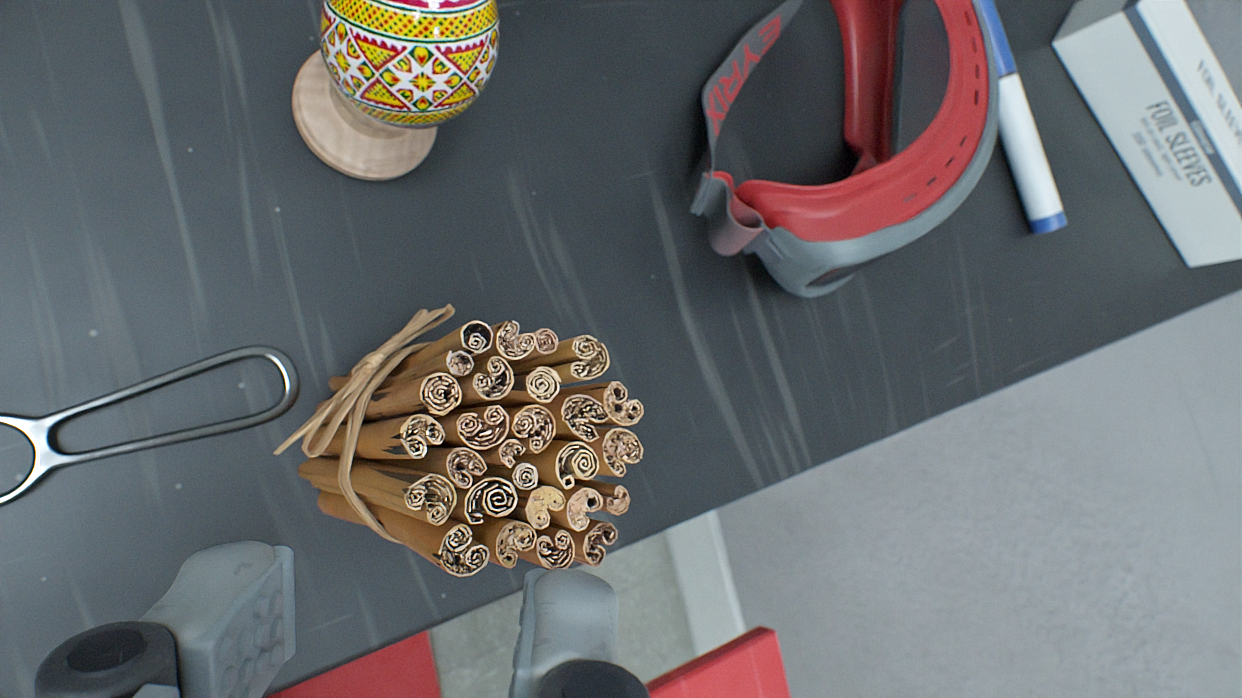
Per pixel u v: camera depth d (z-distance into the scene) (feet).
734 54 1.030
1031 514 2.561
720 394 0.982
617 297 0.921
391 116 0.631
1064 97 1.527
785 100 1.117
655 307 0.948
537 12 0.918
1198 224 1.616
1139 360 2.192
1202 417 2.089
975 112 0.944
